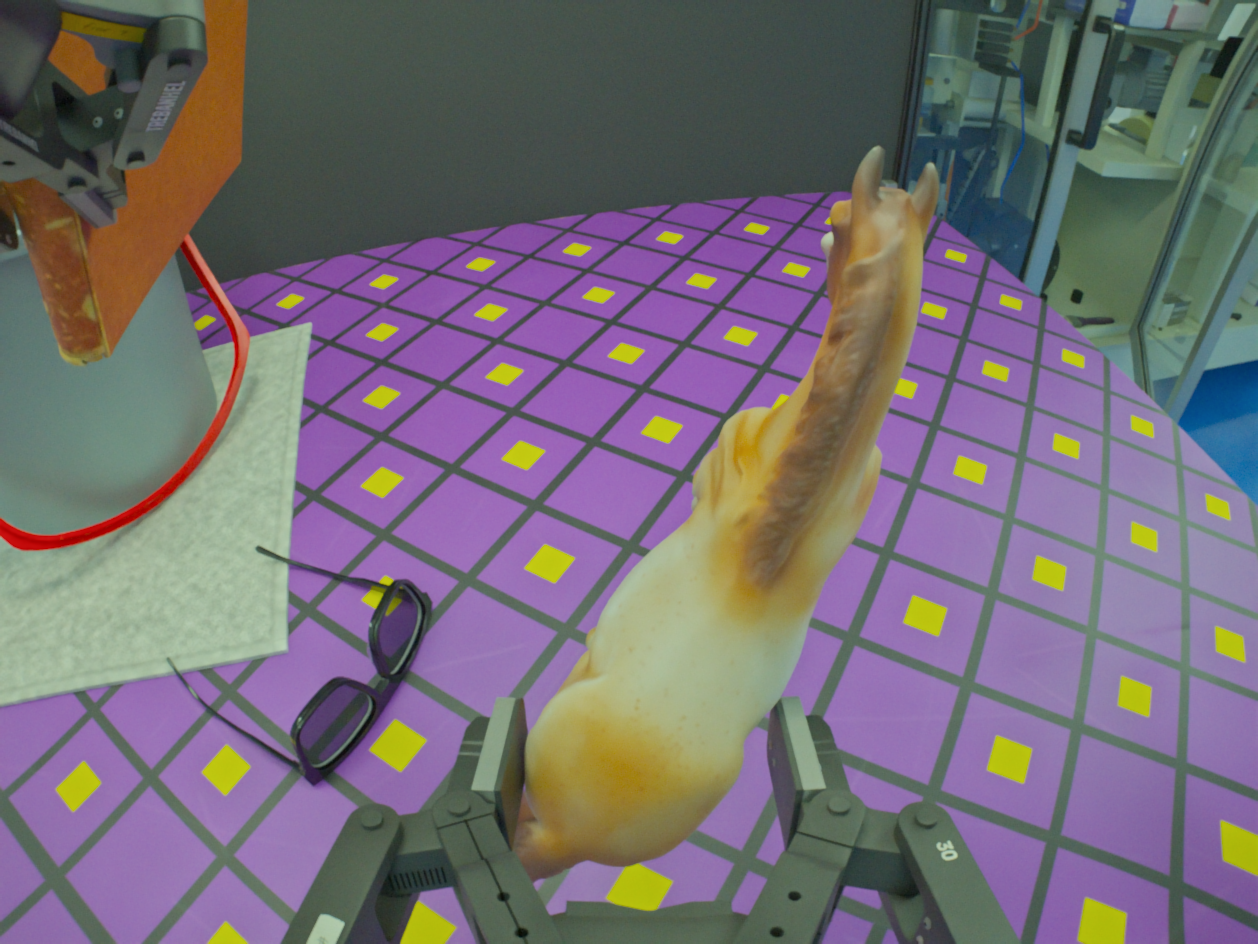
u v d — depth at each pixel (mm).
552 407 618
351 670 430
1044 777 365
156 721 391
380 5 661
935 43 1311
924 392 632
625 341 690
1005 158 1640
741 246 839
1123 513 518
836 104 883
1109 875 316
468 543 508
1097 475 551
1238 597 448
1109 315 1641
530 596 474
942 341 694
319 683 422
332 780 374
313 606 465
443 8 685
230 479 551
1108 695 400
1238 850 317
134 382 475
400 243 866
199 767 372
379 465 568
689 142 876
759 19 781
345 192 799
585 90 797
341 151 763
